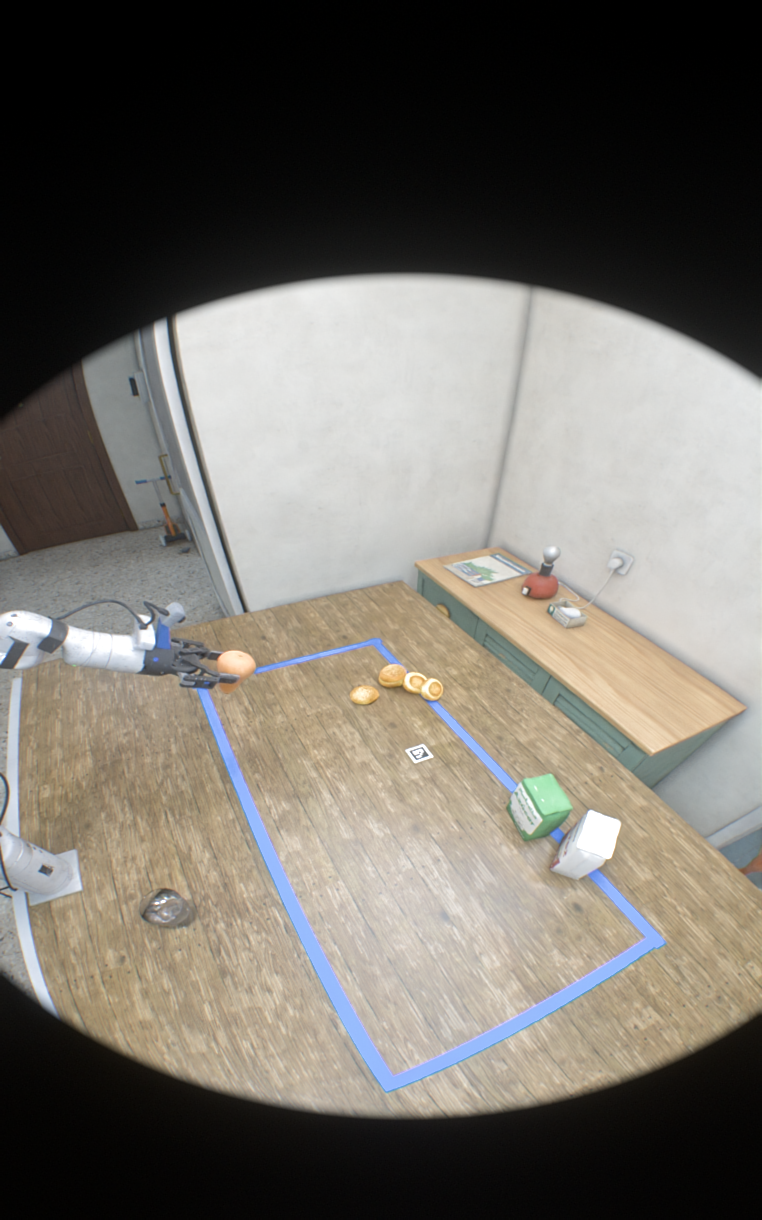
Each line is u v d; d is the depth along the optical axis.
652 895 0.834
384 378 1.284
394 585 1.679
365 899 0.826
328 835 0.923
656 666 1.374
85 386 2.750
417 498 1.708
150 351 1.339
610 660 1.389
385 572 1.941
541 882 0.857
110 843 0.885
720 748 1.403
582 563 1.611
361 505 1.633
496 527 1.948
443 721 1.170
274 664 1.322
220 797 0.982
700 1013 0.658
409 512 1.745
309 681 1.272
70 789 0.977
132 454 3.361
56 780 0.993
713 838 1.542
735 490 1.032
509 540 1.911
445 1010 0.682
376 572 1.920
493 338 1.289
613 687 1.295
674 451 1.121
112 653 0.664
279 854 0.888
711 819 1.539
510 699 1.238
